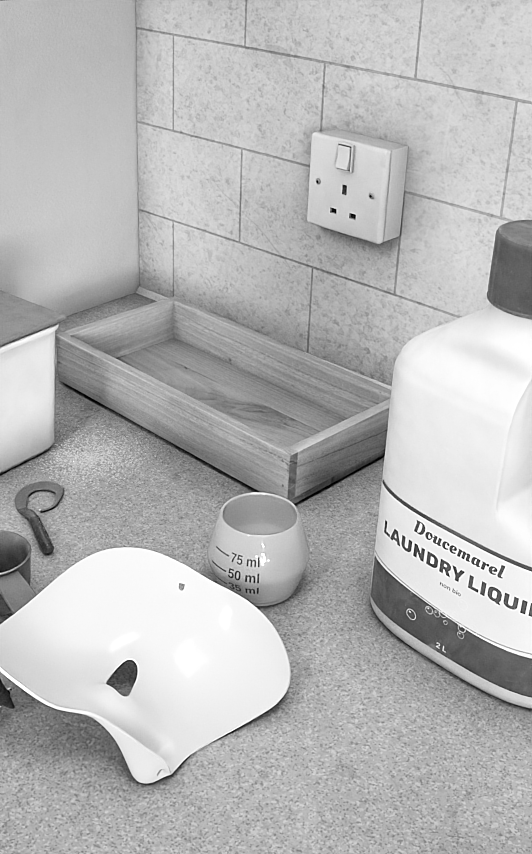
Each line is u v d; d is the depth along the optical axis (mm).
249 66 1015
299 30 960
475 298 936
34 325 840
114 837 559
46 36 1020
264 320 1122
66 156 1093
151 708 625
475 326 602
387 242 979
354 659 694
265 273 1097
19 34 996
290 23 964
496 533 616
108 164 1141
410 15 879
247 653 662
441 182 917
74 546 791
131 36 1101
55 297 1151
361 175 930
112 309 1192
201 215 1130
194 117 1087
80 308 1185
